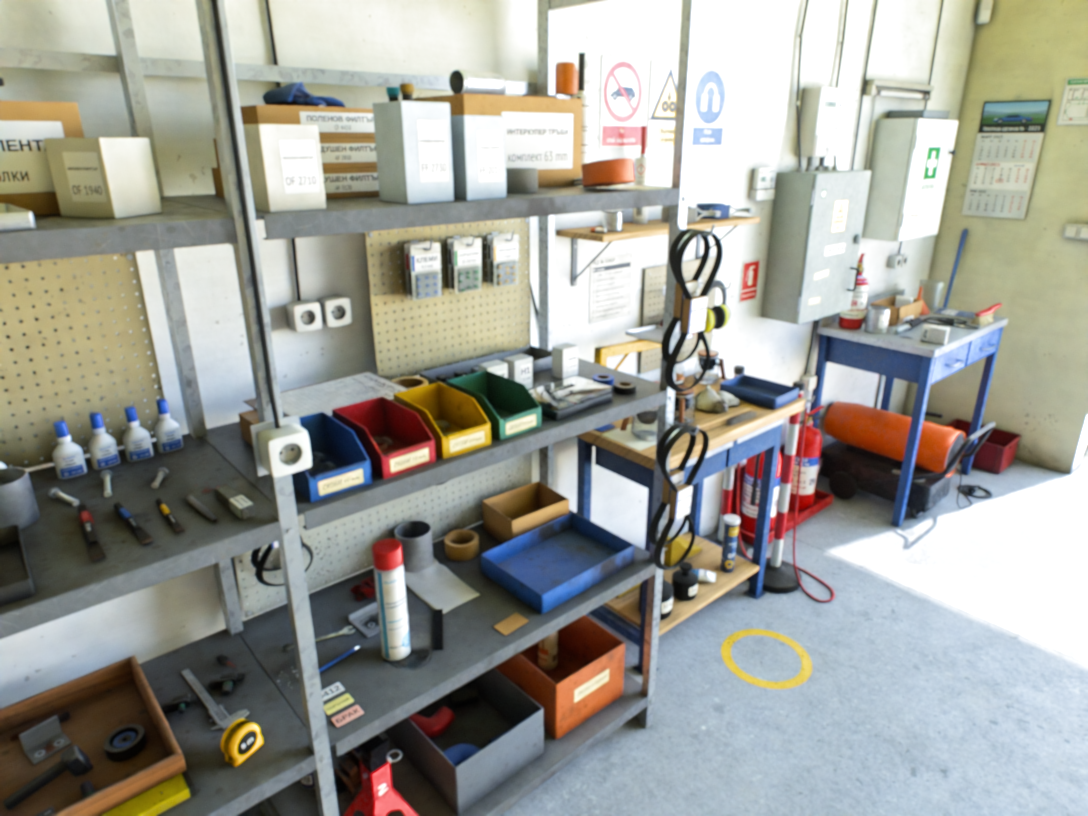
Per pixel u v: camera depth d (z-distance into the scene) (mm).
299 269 1736
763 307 3159
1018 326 4017
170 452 1493
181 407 1638
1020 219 3891
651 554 2063
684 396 2351
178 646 1785
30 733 1403
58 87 1339
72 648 1619
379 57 1728
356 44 1684
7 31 1271
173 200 1334
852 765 2140
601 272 2431
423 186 1283
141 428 1449
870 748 2199
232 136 1010
